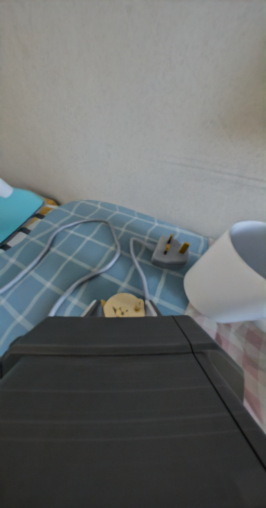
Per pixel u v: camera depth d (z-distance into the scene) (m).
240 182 0.180
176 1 0.098
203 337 0.051
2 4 0.139
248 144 0.147
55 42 0.148
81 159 0.274
